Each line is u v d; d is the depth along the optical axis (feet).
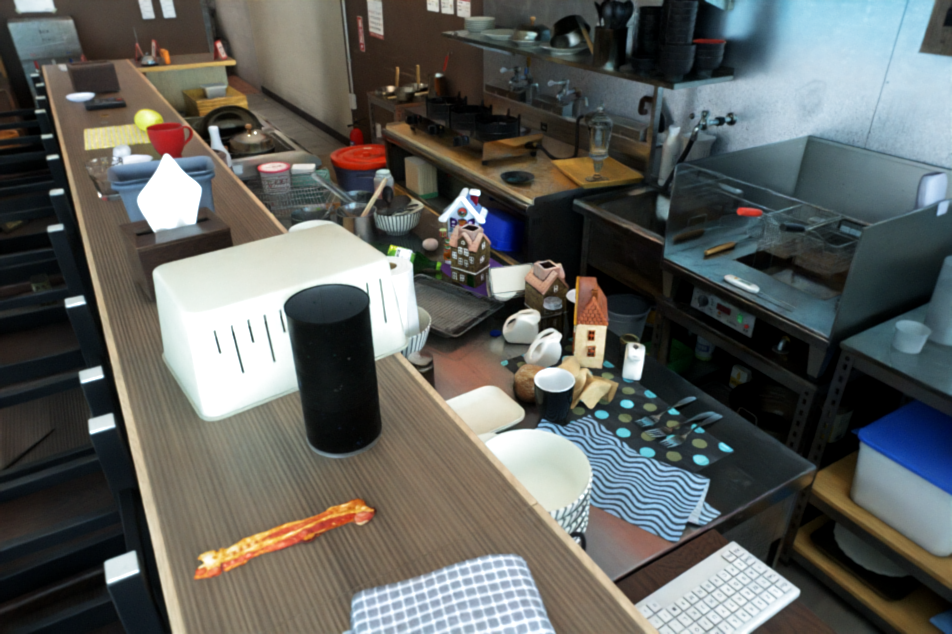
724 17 7.980
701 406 4.813
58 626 3.351
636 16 8.893
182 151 6.807
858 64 6.805
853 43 6.794
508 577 2.018
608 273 8.721
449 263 6.893
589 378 4.882
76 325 4.056
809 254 7.302
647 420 4.647
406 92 13.500
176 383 3.288
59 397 5.402
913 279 5.910
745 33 7.798
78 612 3.377
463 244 6.260
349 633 2.023
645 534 3.794
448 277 6.647
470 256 6.278
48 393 4.166
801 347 6.402
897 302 5.946
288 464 2.779
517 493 2.626
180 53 16.363
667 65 7.732
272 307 3.028
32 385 4.132
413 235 7.581
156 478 2.715
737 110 8.160
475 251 6.206
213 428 2.986
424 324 5.440
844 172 7.197
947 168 6.363
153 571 3.459
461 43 13.200
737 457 4.345
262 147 9.141
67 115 8.164
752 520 4.142
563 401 4.487
